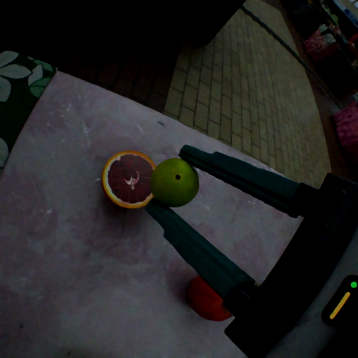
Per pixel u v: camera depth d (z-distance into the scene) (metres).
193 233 0.123
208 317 0.211
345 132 3.297
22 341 0.141
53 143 0.222
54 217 0.202
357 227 0.057
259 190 0.101
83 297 0.192
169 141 0.310
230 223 0.326
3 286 0.152
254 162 0.403
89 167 0.238
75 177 0.226
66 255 0.197
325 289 0.055
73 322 0.177
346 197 0.063
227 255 0.306
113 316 0.201
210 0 1.967
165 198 0.143
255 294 0.071
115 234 0.232
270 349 0.057
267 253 0.353
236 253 0.316
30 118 0.213
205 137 0.351
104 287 0.207
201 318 0.253
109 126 0.266
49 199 0.204
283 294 0.064
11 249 0.168
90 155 0.243
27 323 0.152
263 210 0.378
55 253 0.192
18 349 0.135
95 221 0.225
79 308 0.186
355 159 3.581
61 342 0.162
